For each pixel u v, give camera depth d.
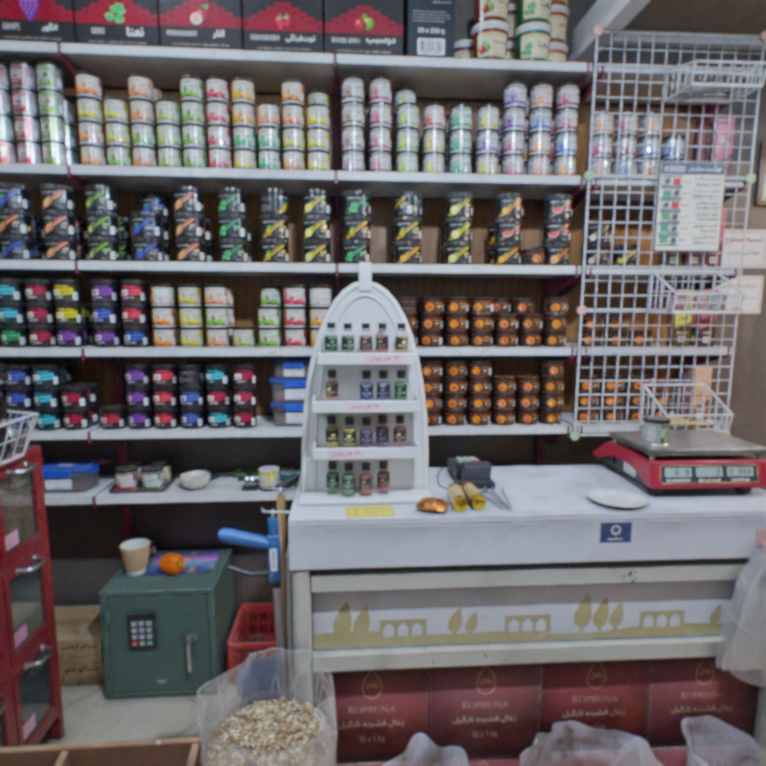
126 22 1.815
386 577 1.258
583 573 1.291
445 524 1.241
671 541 1.286
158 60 1.846
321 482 1.382
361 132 1.917
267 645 2.114
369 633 1.303
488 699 1.355
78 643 2.100
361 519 1.226
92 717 1.964
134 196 2.148
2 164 1.830
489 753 1.376
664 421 1.378
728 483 1.370
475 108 2.189
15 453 1.635
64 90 2.078
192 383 1.992
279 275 2.169
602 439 2.432
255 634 2.413
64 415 1.989
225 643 2.219
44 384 1.957
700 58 2.227
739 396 2.447
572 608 1.331
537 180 1.958
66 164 1.883
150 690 2.059
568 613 1.332
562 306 2.048
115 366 2.199
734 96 2.056
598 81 1.957
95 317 1.941
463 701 1.351
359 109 1.901
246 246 1.974
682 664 1.381
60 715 1.856
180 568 2.125
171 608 2.019
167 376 1.985
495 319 2.074
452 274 2.069
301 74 1.948
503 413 2.088
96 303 1.929
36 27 1.796
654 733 1.405
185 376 1.986
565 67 1.910
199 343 1.992
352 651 1.295
